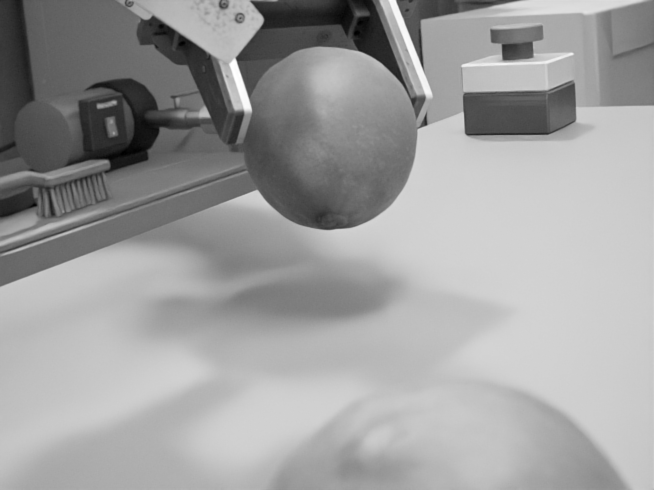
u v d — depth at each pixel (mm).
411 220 713
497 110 993
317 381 457
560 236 647
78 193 2021
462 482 191
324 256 645
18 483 387
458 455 196
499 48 2479
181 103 2654
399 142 514
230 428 418
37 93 2823
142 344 520
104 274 646
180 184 2171
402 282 583
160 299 588
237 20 450
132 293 603
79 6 2719
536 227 671
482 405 206
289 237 696
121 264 665
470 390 210
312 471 205
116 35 2692
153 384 469
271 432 412
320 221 515
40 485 384
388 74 525
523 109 984
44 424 436
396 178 517
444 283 575
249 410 433
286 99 511
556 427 206
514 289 556
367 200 513
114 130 2327
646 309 511
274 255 656
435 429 200
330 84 508
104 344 524
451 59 2532
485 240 651
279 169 511
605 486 200
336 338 506
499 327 503
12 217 1996
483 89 995
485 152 922
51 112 2277
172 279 624
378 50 569
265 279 609
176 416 433
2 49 2844
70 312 578
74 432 426
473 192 779
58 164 2295
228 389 457
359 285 584
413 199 772
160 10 437
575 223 673
